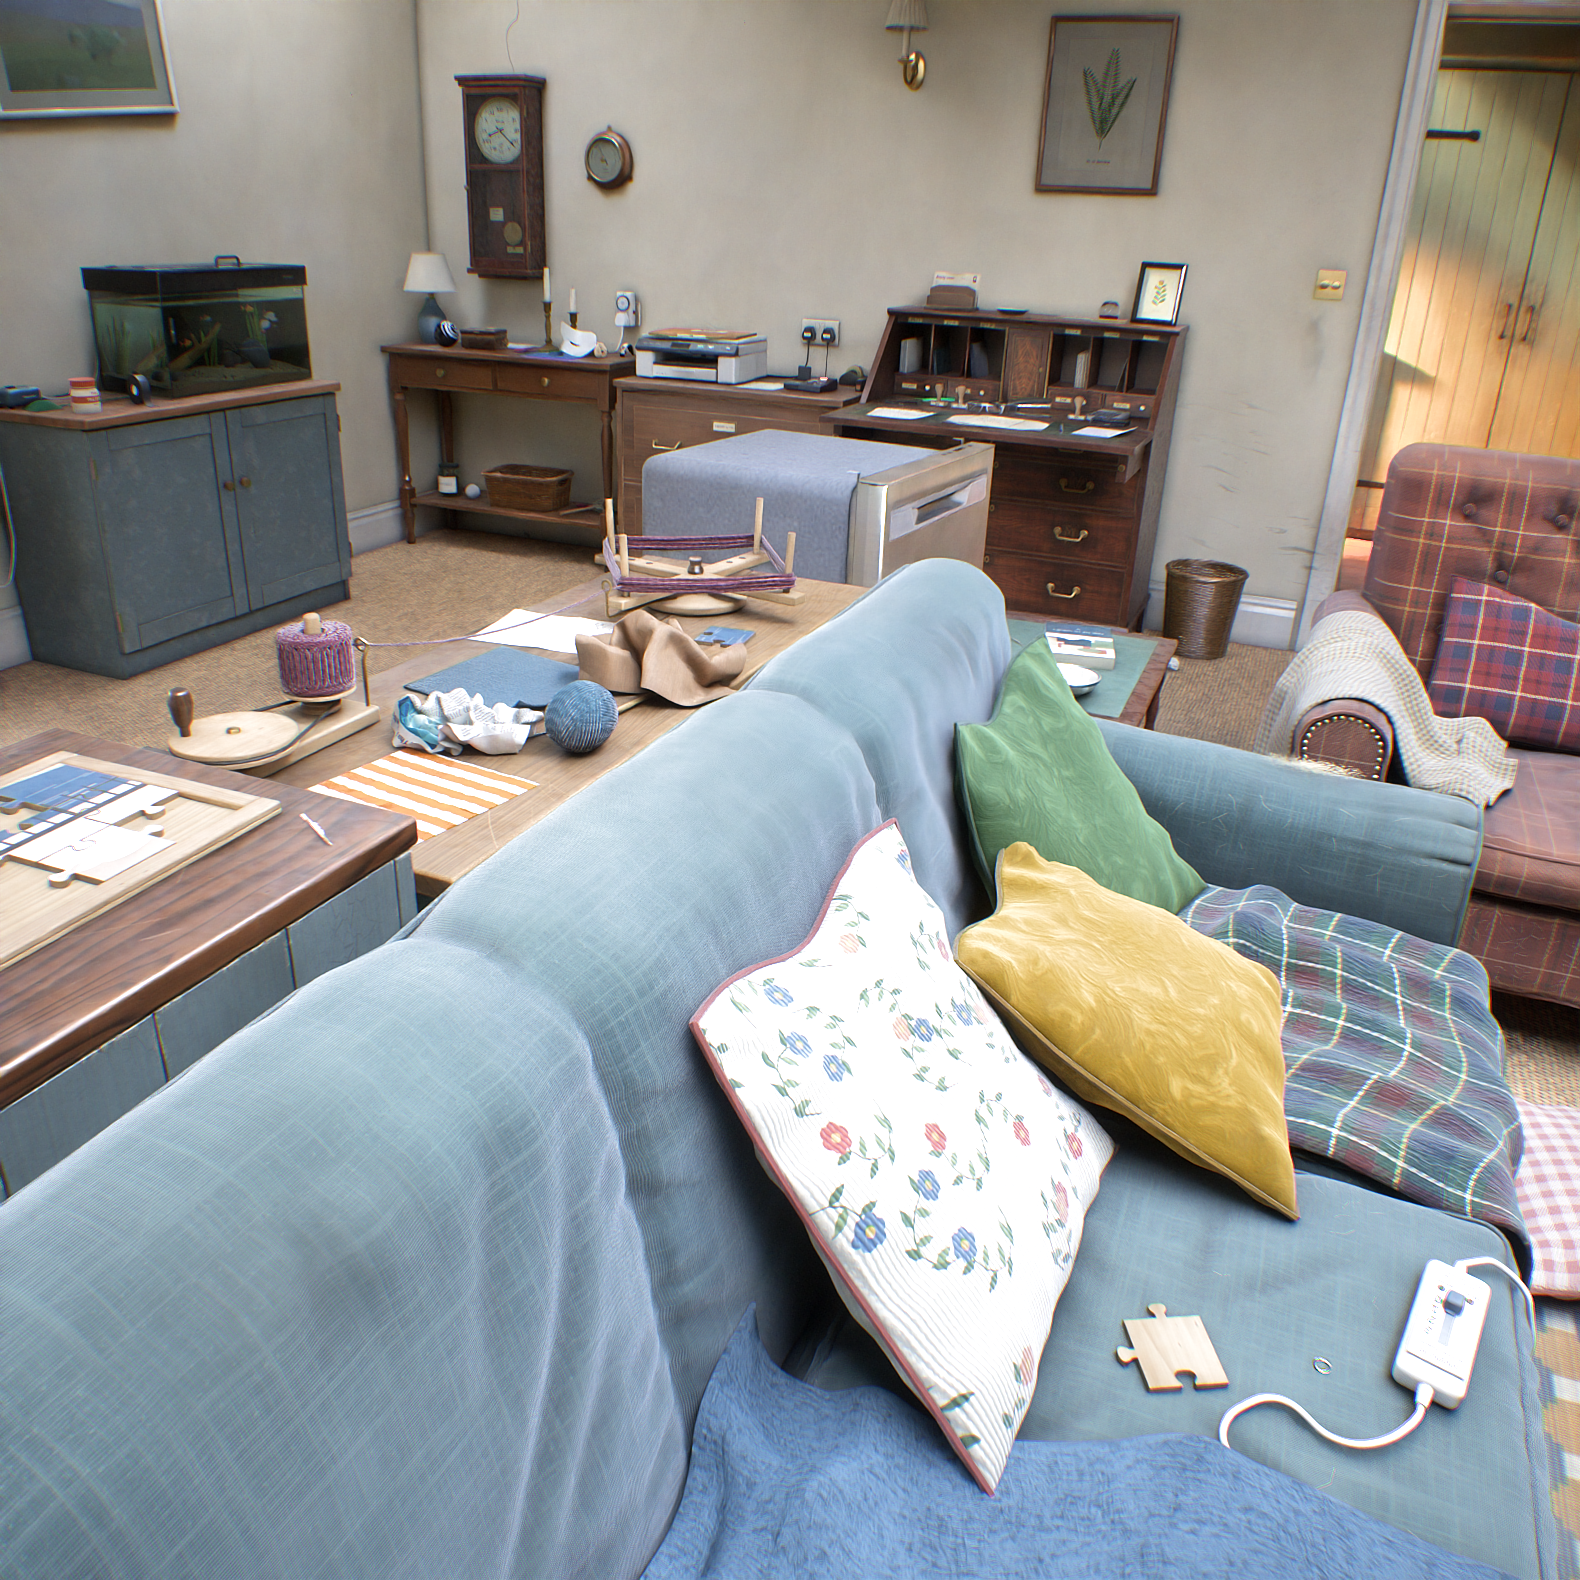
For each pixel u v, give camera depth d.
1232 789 1.821
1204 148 3.970
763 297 4.713
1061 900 1.439
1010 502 4.118
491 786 1.313
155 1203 0.624
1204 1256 1.174
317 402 4.181
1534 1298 1.705
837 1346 1.097
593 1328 0.834
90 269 3.677
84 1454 0.530
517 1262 0.764
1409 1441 1.001
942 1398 0.948
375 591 4.651
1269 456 4.227
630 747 1.425
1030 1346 0.993
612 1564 0.870
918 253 4.436
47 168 3.592
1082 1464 0.962
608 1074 0.894
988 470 2.947
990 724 1.651
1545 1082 2.167
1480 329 5.587
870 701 1.403
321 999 0.788
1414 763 2.162
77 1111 0.791
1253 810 1.810
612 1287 0.862
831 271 4.579
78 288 3.766
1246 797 1.816
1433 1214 1.244
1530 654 2.415
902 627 1.587
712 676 1.578
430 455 5.456
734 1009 0.981
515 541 5.416
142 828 1.015
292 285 4.067
